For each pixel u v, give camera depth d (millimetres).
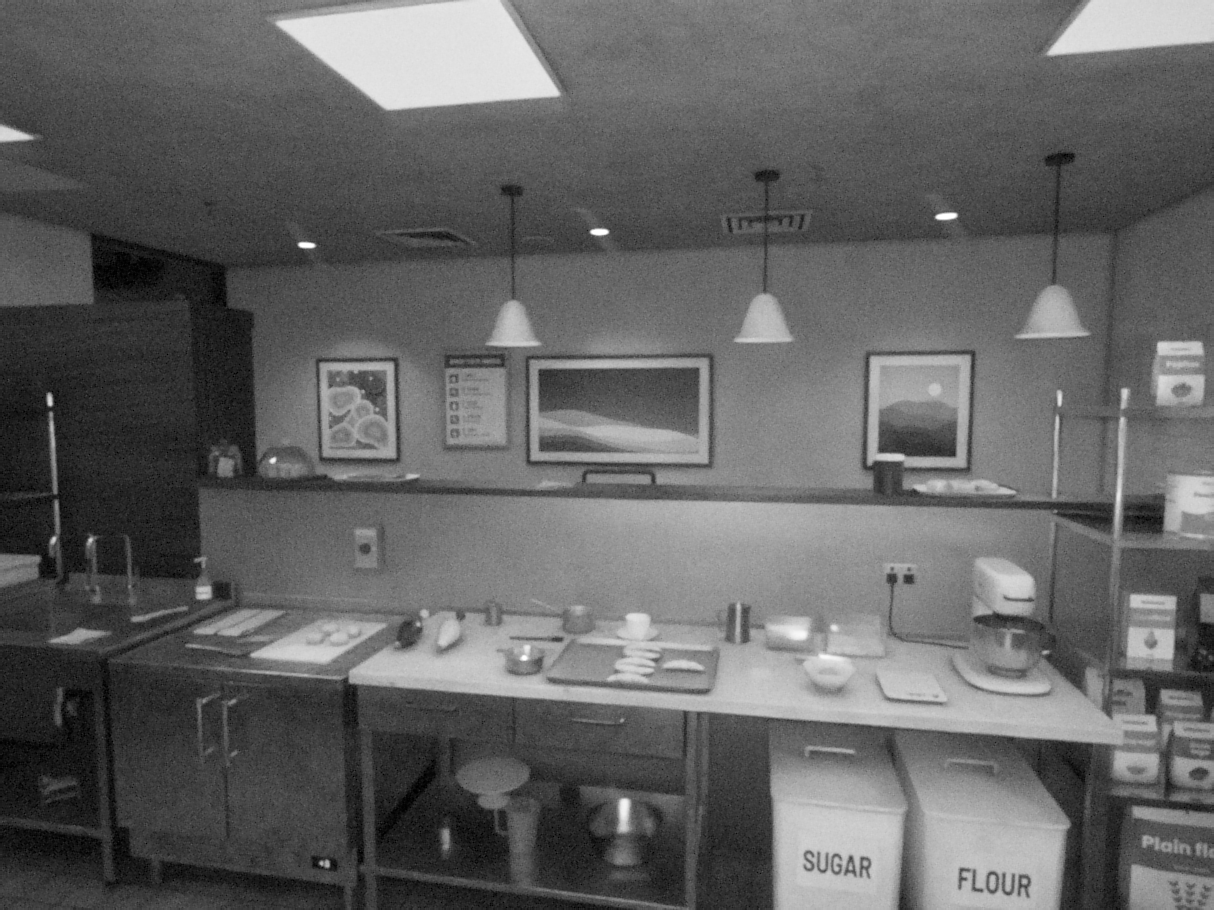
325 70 2144
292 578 3293
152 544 3421
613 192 3413
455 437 5047
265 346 5283
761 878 2814
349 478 3092
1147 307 3834
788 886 2282
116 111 2448
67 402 3449
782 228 4076
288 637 2842
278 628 3001
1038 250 4276
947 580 2759
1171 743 2283
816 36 1945
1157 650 2261
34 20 1859
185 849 2701
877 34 1935
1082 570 2667
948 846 2174
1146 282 3848
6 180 3197
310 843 2539
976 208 3706
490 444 5003
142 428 3382
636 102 2377
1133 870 2350
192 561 3386
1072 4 1788
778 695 2242
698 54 2046
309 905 2666
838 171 3101
